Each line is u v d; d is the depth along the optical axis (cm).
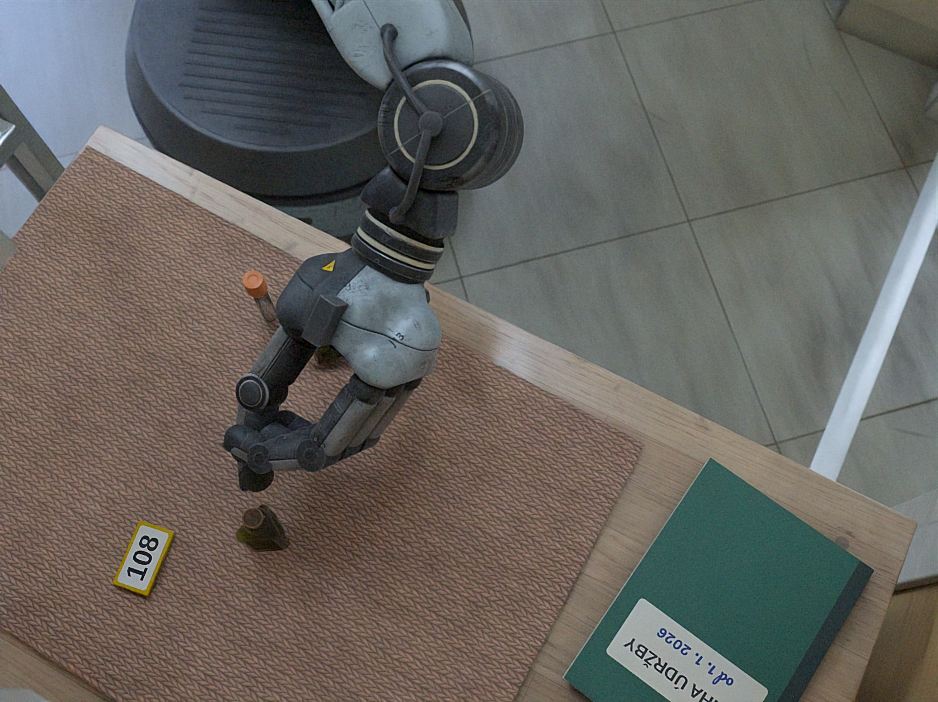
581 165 185.8
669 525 75.0
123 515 75.5
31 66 192.1
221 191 86.1
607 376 80.5
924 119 190.2
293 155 152.2
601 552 75.5
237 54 157.5
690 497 75.8
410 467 77.1
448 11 60.0
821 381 171.2
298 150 151.8
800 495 77.2
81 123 187.7
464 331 81.8
